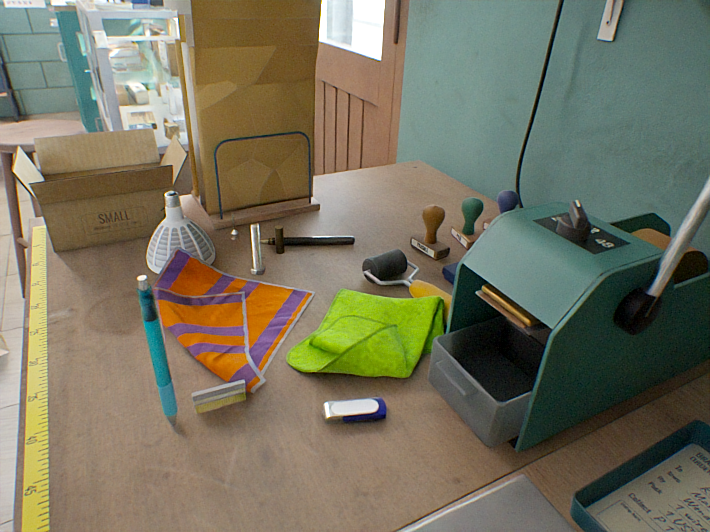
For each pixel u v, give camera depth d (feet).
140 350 1.624
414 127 3.367
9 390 4.951
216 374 1.542
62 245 2.127
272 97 2.222
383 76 3.581
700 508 1.195
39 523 1.119
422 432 1.378
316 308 1.857
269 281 2.002
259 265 2.031
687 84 1.809
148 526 1.123
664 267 1.115
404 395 1.495
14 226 5.773
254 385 1.422
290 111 2.308
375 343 1.570
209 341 1.623
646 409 1.481
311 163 2.533
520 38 2.426
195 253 1.981
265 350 1.640
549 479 1.264
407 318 1.743
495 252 1.291
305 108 2.345
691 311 1.393
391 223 2.496
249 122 2.233
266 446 1.320
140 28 8.614
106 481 1.215
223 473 1.246
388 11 3.356
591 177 2.244
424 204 2.711
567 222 1.219
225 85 2.099
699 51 1.752
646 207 2.046
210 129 2.186
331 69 4.280
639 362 1.392
